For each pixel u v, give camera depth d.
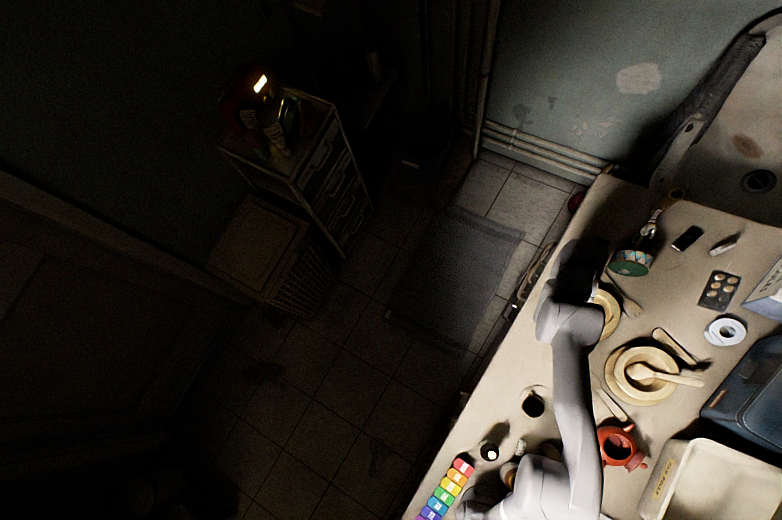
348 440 1.757
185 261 1.441
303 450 1.797
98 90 0.946
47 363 1.273
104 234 1.110
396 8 1.397
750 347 0.731
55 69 0.867
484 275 1.727
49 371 1.293
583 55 1.197
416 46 1.497
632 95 1.231
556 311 0.463
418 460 1.676
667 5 0.999
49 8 0.821
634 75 1.176
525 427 0.796
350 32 1.609
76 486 1.552
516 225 1.738
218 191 1.409
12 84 0.824
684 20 1.009
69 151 0.954
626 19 1.063
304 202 1.317
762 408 0.620
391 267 1.838
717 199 1.009
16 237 1.017
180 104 1.128
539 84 1.360
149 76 1.024
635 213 0.813
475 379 1.351
